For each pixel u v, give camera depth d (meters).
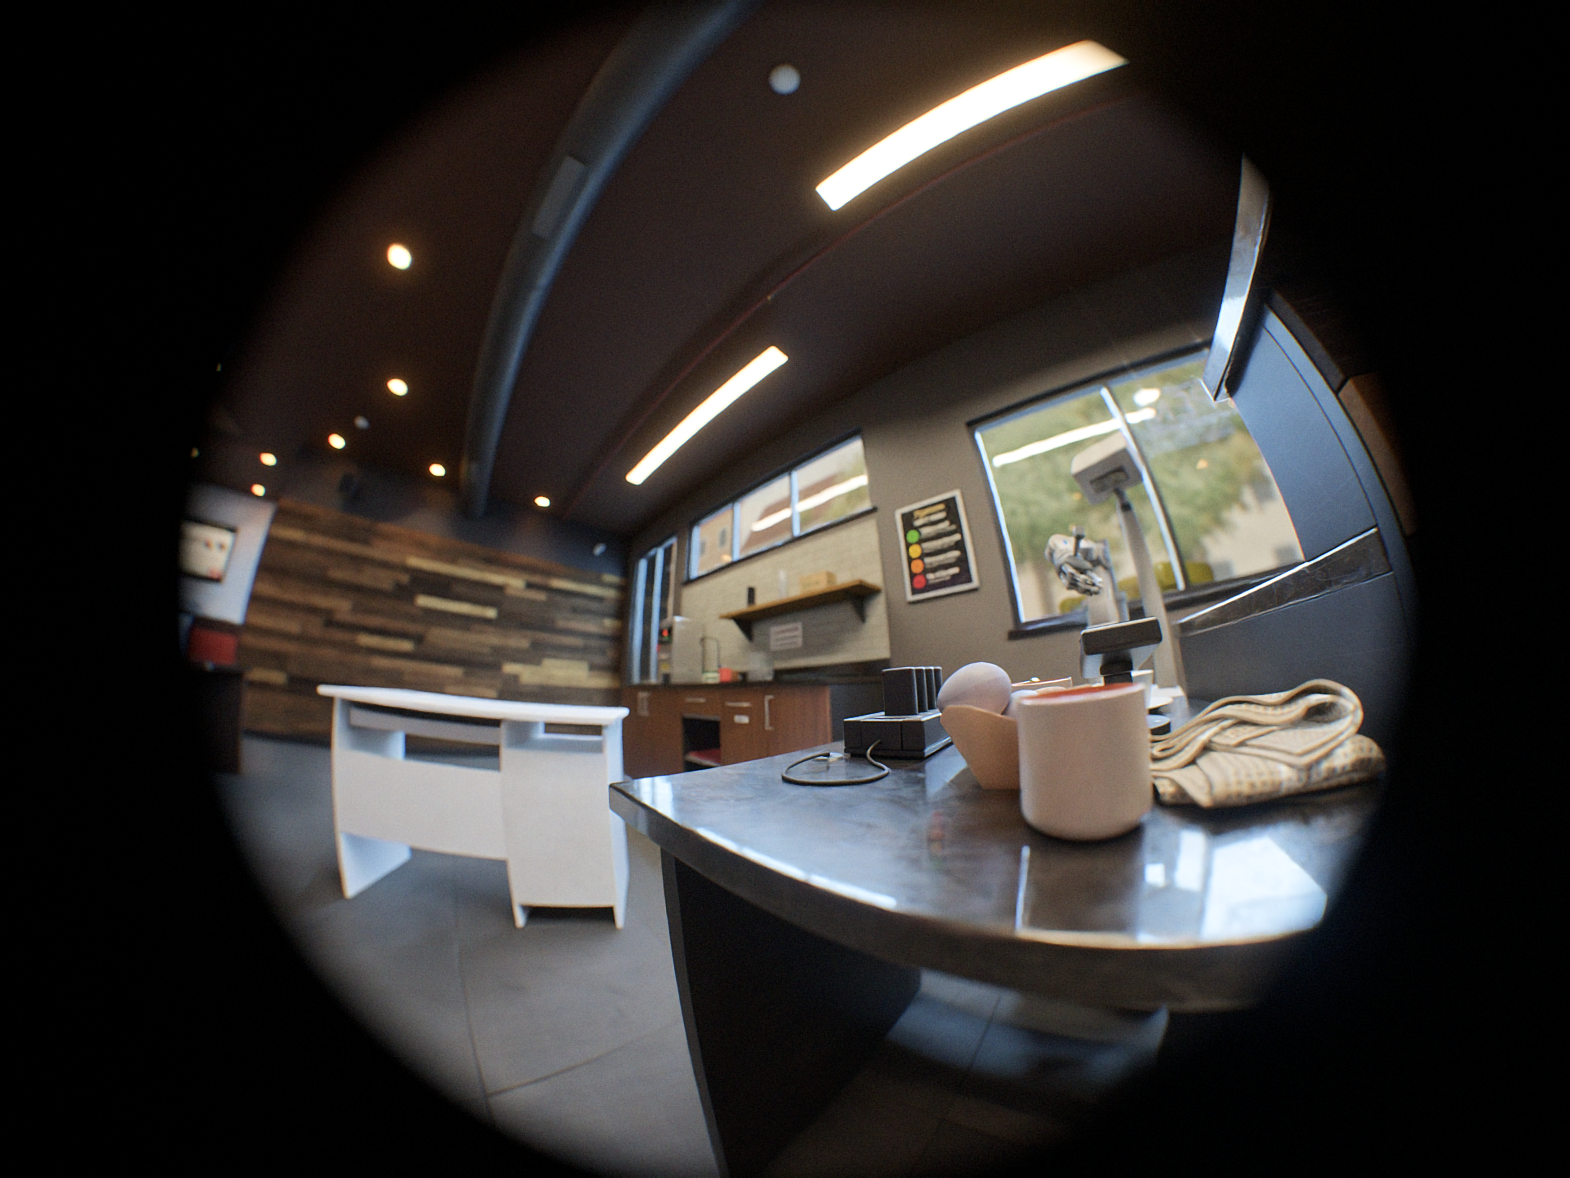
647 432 2.799
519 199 0.876
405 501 2.566
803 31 0.429
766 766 0.413
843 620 2.204
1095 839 0.129
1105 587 0.737
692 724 2.222
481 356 1.445
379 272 0.842
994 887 0.115
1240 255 0.081
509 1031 0.321
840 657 2.167
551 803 0.880
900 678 0.493
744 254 1.439
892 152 0.842
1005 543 1.676
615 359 2.014
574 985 0.530
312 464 1.710
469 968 0.450
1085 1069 0.224
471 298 1.273
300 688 1.490
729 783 0.332
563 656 3.797
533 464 2.961
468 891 0.777
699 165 0.956
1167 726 0.270
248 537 1.742
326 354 1.061
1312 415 0.090
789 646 2.456
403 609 2.466
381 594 2.296
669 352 2.037
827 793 0.292
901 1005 0.508
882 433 2.266
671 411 2.592
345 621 1.963
